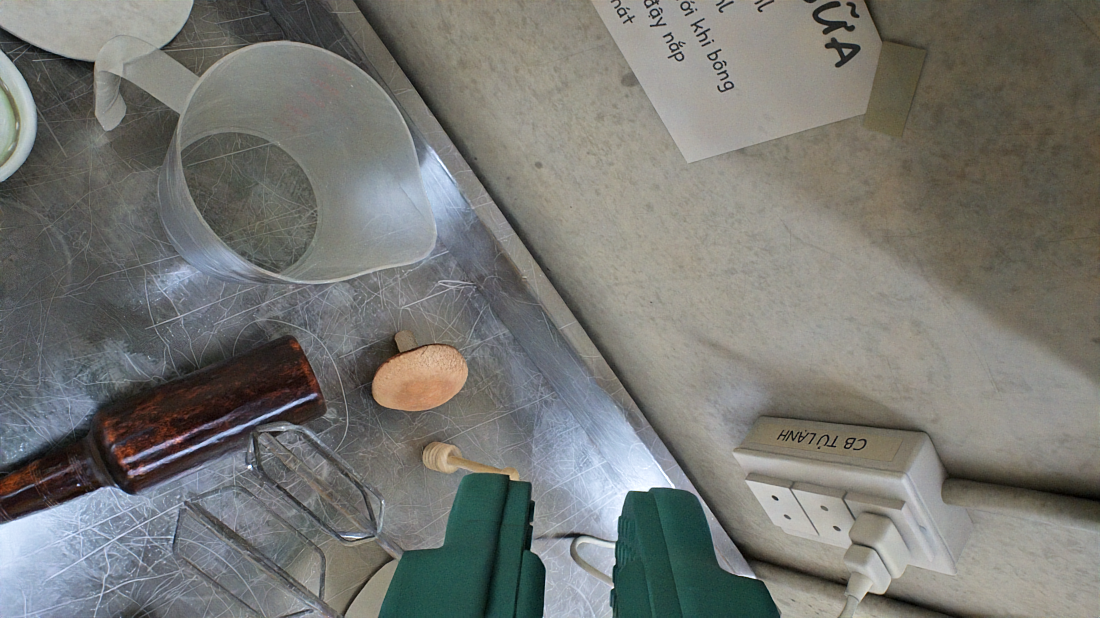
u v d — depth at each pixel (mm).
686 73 349
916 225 329
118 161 431
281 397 418
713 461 602
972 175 296
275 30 482
